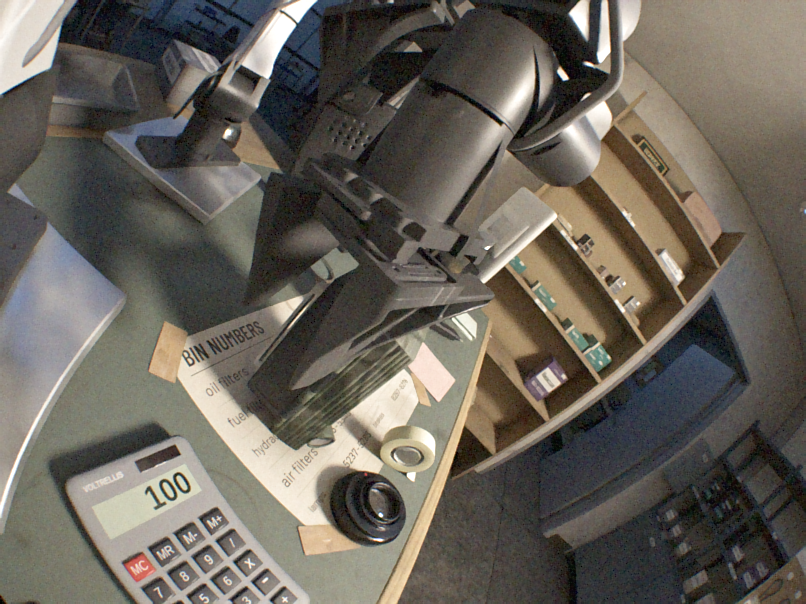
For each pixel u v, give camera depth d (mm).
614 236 1606
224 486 175
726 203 1314
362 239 130
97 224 203
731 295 1391
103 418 131
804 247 821
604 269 1527
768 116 644
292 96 7355
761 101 629
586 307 1721
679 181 1407
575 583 1739
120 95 295
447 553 1343
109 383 150
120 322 184
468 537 1535
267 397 232
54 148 170
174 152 332
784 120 548
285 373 221
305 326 206
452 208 150
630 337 1592
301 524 196
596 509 1880
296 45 6485
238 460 199
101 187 224
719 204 1336
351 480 243
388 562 217
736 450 1441
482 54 112
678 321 1552
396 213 121
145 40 2594
